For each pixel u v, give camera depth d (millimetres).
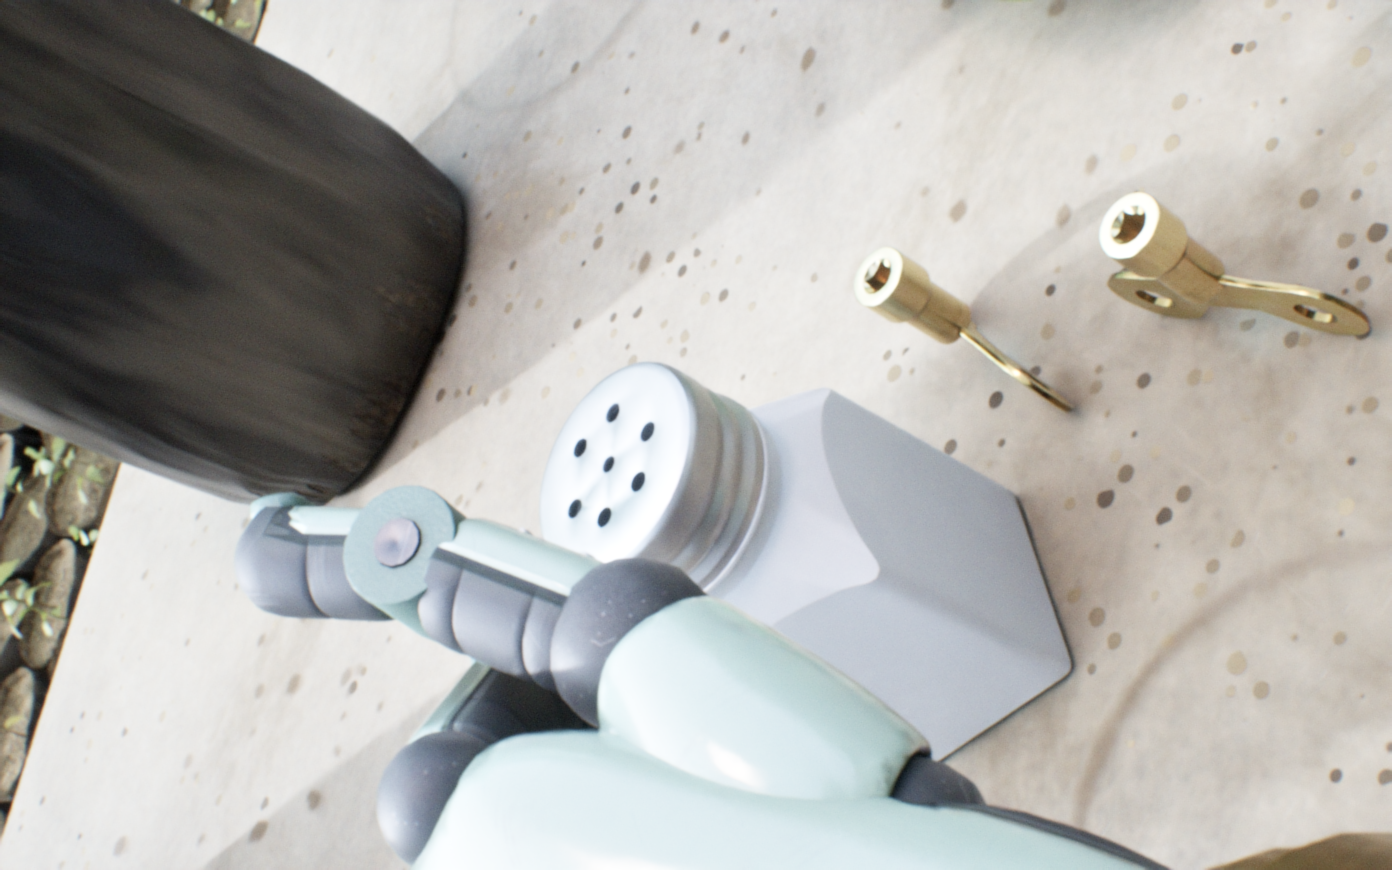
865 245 488
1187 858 364
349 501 616
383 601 233
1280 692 363
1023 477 425
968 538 395
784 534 364
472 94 653
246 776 601
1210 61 430
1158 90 438
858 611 369
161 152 546
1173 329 411
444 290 608
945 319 420
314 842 563
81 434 574
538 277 586
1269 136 411
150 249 551
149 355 557
